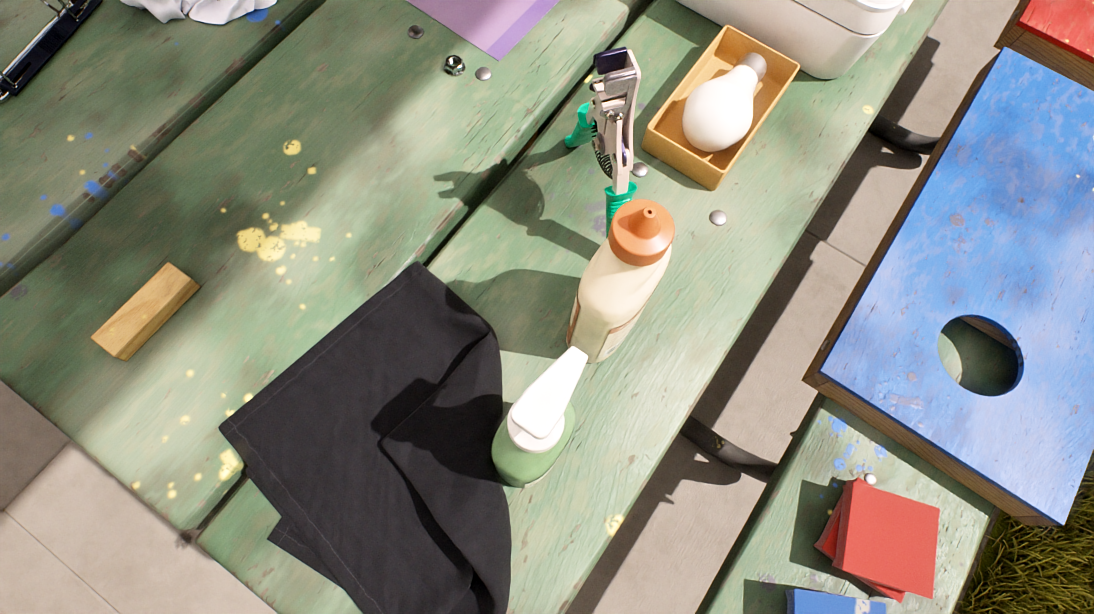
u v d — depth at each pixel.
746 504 1.169
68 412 0.439
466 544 0.390
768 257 0.499
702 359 0.468
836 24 0.500
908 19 0.587
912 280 0.779
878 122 1.424
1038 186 0.832
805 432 0.767
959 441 0.714
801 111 0.547
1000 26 1.581
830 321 1.298
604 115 0.374
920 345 0.751
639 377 0.462
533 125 0.541
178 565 1.100
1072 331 0.764
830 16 0.497
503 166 0.536
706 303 0.484
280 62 0.545
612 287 0.347
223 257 0.482
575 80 0.566
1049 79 0.892
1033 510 0.700
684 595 1.113
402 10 0.569
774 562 0.714
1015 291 0.779
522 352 0.465
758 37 0.558
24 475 1.141
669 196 0.514
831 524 0.712
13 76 0.519
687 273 0.491
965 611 1.129
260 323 0.465
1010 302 0.774
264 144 0.517
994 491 0.718
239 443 0.434
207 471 0.429
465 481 0.405
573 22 0.571
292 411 0.442
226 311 0.467
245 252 0.484
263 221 0.493
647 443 0.446
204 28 0.554
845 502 0.701
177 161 0.508
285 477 0.426
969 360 0.804
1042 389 0.738
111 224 0.488
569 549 0.420
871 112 0.550
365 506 0.421
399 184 0.509
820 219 1.378
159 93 0.530
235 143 0.516
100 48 0.543
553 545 0.421
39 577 1.086
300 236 0.490
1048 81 0.891
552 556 0.418
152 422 0.438
